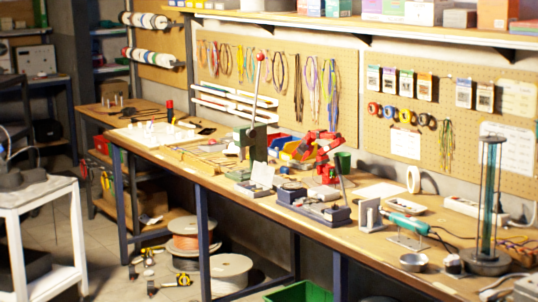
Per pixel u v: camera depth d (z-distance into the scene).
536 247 2.405
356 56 3.232
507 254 2.278
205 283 3.507
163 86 4.950
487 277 2.197
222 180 3.239
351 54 3.257
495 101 2.638
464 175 2.818
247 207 3.049
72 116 6.479
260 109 3.958
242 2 3.612
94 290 4.085
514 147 2.598
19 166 6.657
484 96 2.633
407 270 2.249
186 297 3.969
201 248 3.466
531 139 2.533
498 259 2.240
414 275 2.225
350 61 3.271
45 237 4.901
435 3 2.594
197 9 3.938
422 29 2.599
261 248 4.213
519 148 2.581
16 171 3.581
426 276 2.215
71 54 6.393
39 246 4.747
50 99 6.915
